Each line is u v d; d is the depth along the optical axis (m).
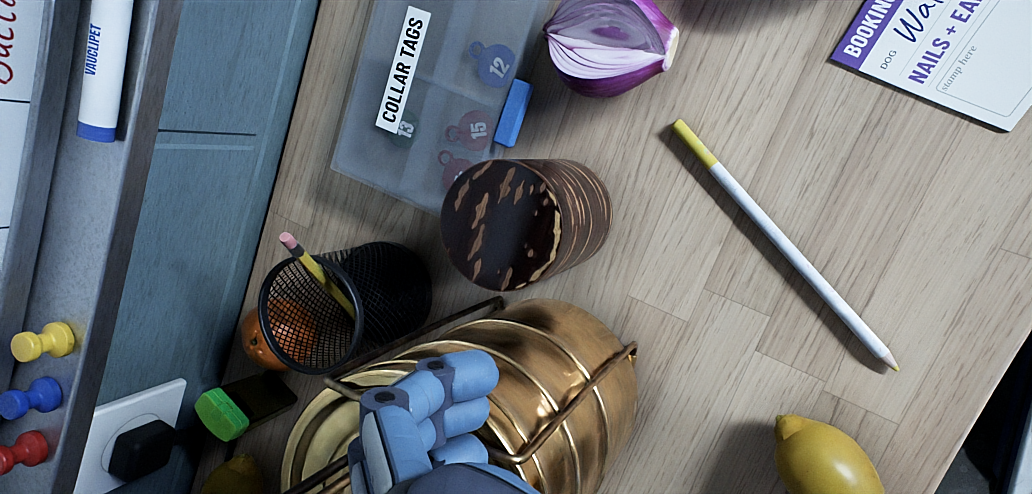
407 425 0.178
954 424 0.431
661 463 0.502
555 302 0.498
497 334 0.408
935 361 0.430
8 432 0.460
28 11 0.379
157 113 0.387
